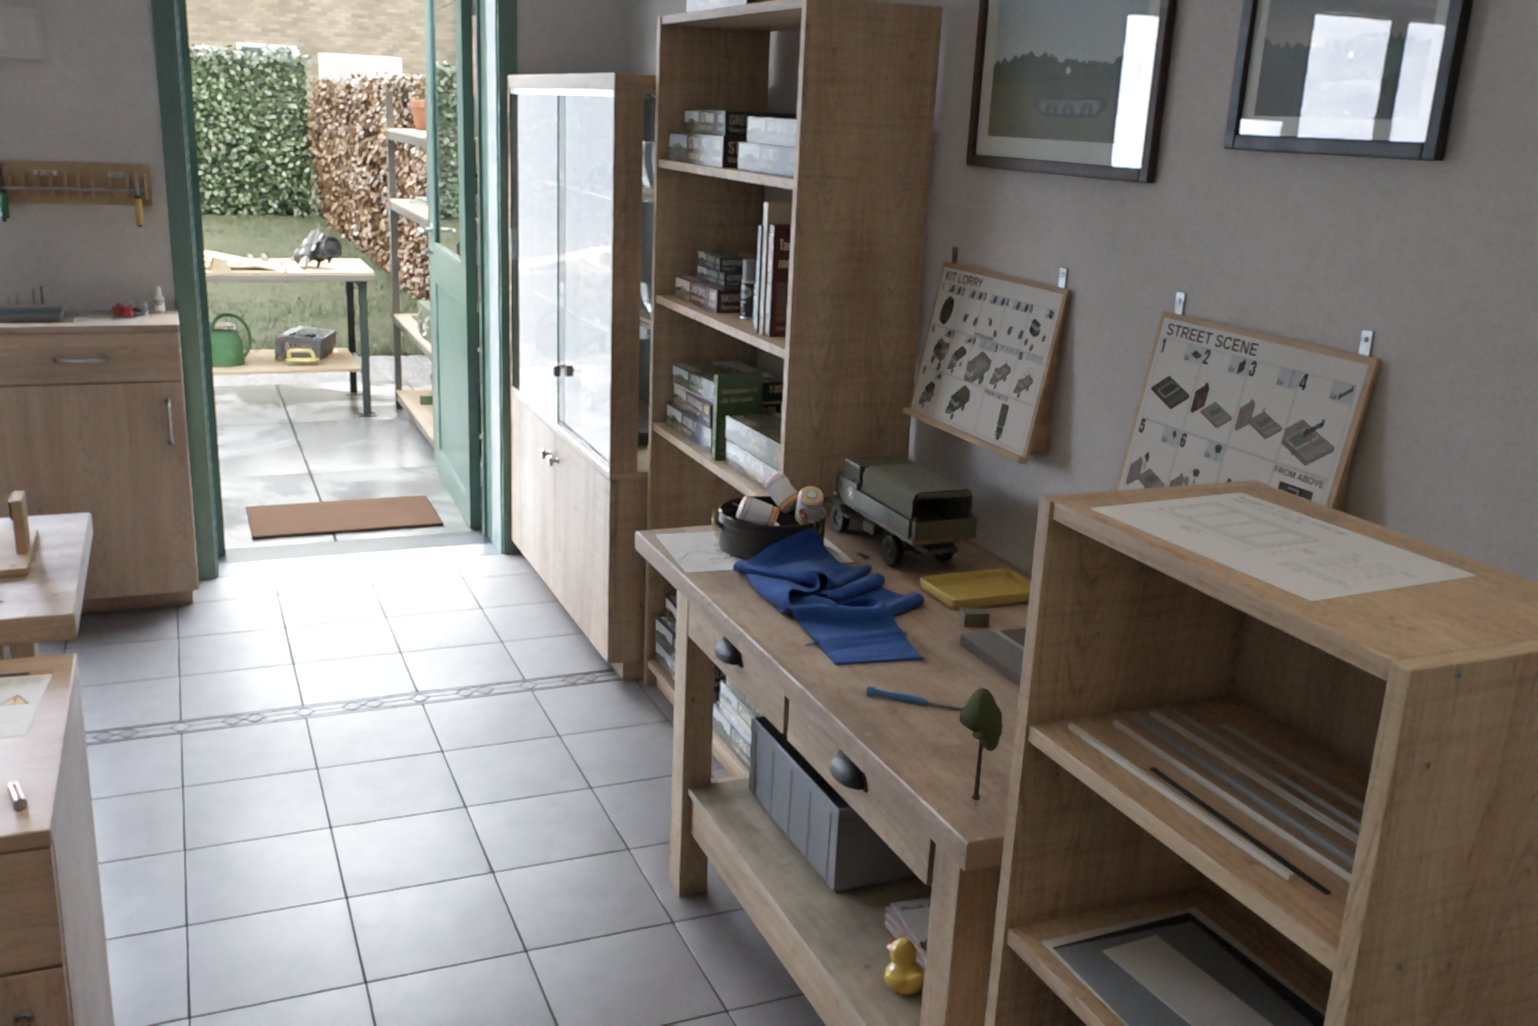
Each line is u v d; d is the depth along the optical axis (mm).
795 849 2572
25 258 4129
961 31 2709
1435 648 1081
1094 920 1625
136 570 4215
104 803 3132
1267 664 1579
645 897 2856
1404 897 1107
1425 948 1136
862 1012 2114
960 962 1808
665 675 3775
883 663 2150
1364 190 1825
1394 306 1793
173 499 4199
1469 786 1100
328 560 4820
